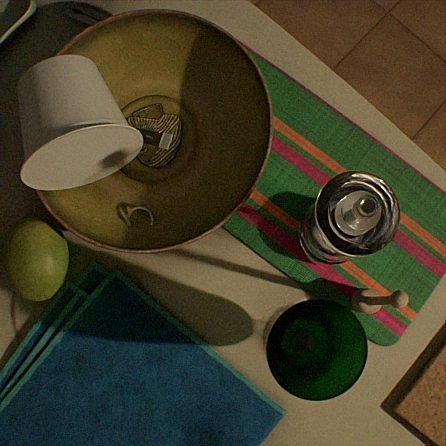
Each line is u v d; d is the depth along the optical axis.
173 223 0.463
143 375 0.467
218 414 0.457
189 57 0.484
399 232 0.486
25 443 0.461
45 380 0.468
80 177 0.455
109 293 0.479
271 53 0.513
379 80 1.411
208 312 0.483
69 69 0.412
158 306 0.479
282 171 0.495
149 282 0.487
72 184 0.462
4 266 0.443
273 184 0.494
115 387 0.466
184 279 0.487
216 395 0.463
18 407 0.465
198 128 0.485
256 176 0.437
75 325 0.473
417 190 0.490
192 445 0.456
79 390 0.466
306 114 0.502
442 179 0.494
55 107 0.396
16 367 0.475
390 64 1.416
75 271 0.490
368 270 0.482
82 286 0.485
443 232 0.485
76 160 0.424
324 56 1.422
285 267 0.484
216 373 0.470
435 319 0.477
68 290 0.483
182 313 0.483
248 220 0.490
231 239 0.491
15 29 0.509
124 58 0.489
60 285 0.457
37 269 0.437
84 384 0.467
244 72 0.463
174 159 0.483
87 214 0.466
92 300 0.476
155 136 0.447
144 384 0.466
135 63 0.491
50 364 0.470
